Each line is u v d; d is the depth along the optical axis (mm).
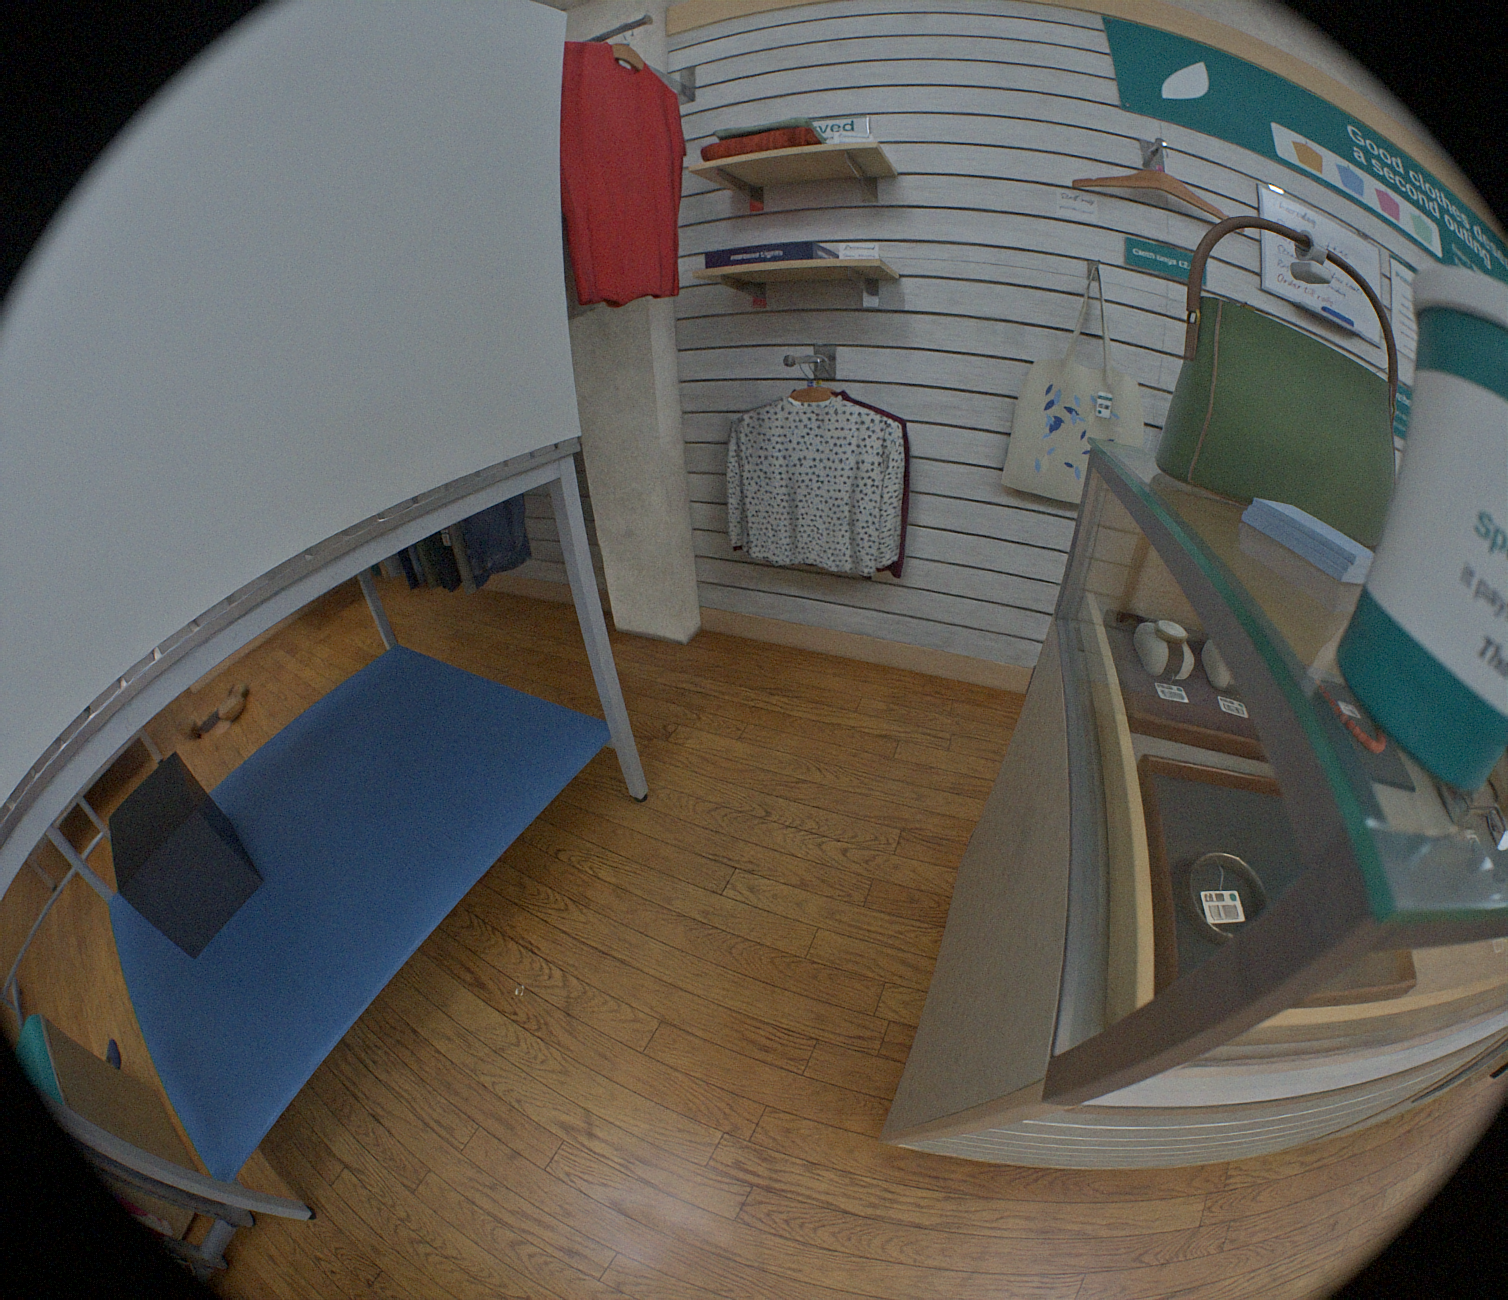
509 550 1529
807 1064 715
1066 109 549
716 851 1113
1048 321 937
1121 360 914
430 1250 301
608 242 763
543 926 935
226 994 451
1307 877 82
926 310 1037
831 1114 633
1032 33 402
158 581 241
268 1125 289
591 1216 450
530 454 681
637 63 536
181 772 607
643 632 1861
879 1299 323
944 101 651
